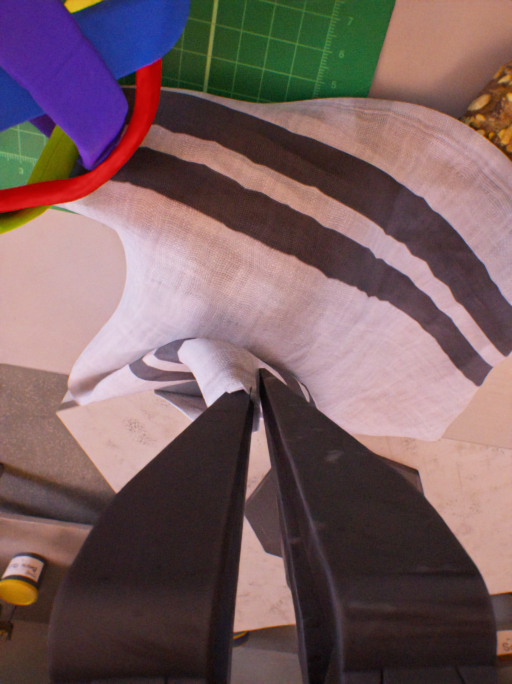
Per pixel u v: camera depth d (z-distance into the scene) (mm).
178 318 166
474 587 61
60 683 59
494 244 176
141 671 59
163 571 63
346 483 81
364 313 189
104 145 122
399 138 168
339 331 182
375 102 172
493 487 546
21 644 1761
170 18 106
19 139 193
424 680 59
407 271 194
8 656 1723
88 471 1640
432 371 234
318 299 164
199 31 172
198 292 158
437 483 544
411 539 68
